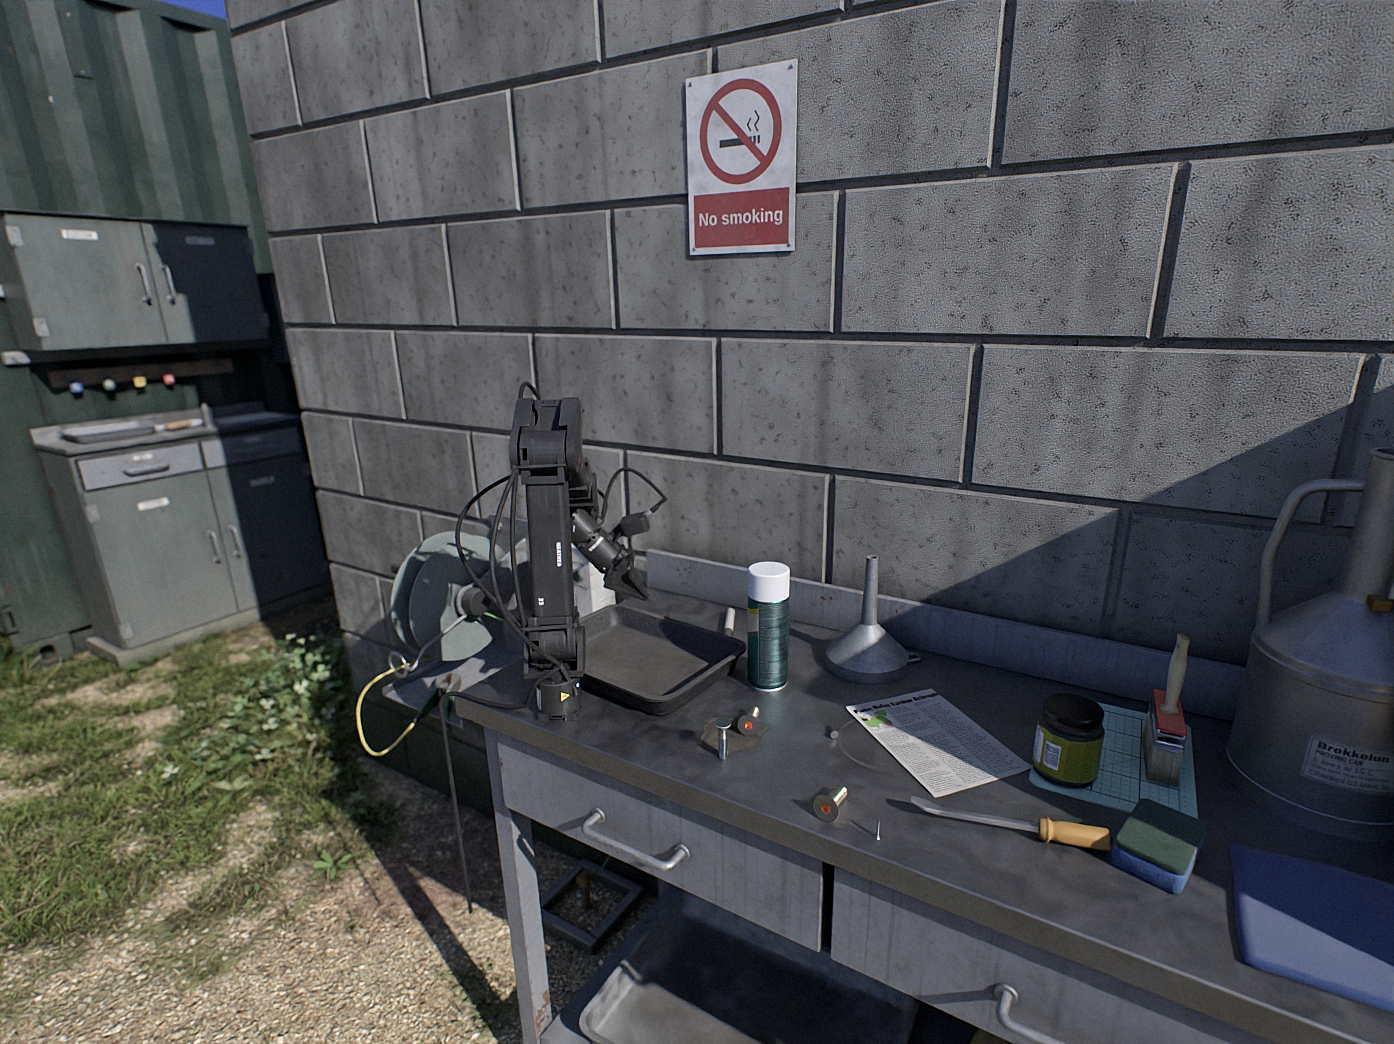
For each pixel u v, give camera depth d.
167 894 1.834
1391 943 0.658
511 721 1.040
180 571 3.076
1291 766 0.807
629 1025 1.320
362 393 1.868
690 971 1.423
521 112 1.383
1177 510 1.008
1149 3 0.874
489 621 1.660
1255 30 0.832
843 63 1.068
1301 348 0.893
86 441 2.796
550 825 1.083
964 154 1.019
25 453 2.830
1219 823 0.815
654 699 1.003
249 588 3.325
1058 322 1.015
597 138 1.314
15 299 2.648
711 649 1.195
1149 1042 0.685
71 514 2.855
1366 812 0.778
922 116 1.034
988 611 1.179
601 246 1.372
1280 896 0.710
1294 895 0.711
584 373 1.476
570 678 1.013
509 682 1.131
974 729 0.994
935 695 1.079
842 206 1.130
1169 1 0.864
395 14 1.476
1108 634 1.099
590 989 1.394
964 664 1.169
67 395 2.913
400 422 1.831
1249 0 0.828
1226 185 0.883
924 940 0.788
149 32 2.962
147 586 2.981
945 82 1.007
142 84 2.982
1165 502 1.008
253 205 3.381
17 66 2.677
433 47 1.449
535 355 1.539
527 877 1.216
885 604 1.227
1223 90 0.861
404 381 1.771
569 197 1.380
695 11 1.160
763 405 1.287
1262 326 0.901
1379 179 0.813
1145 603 1.055
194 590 3.132
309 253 1.824
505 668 1.174
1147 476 1.011
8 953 1.674
